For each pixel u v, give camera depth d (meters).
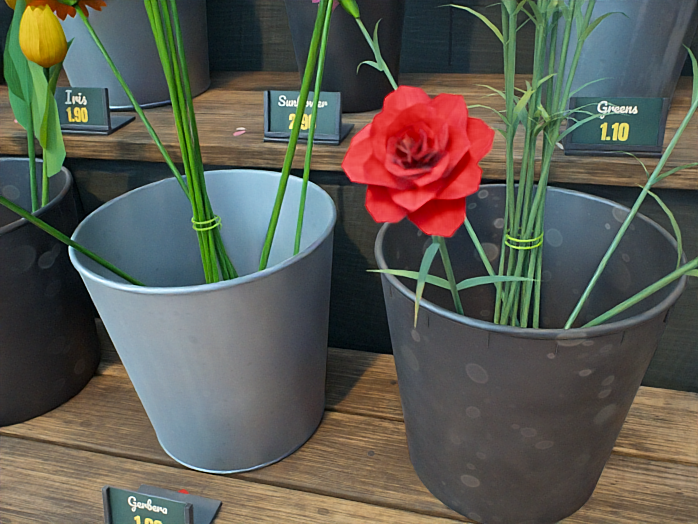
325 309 0.538
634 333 0.379
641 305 0.487
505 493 0.470
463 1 0.789
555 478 0.457
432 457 0.495
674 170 0.473
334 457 0.573
